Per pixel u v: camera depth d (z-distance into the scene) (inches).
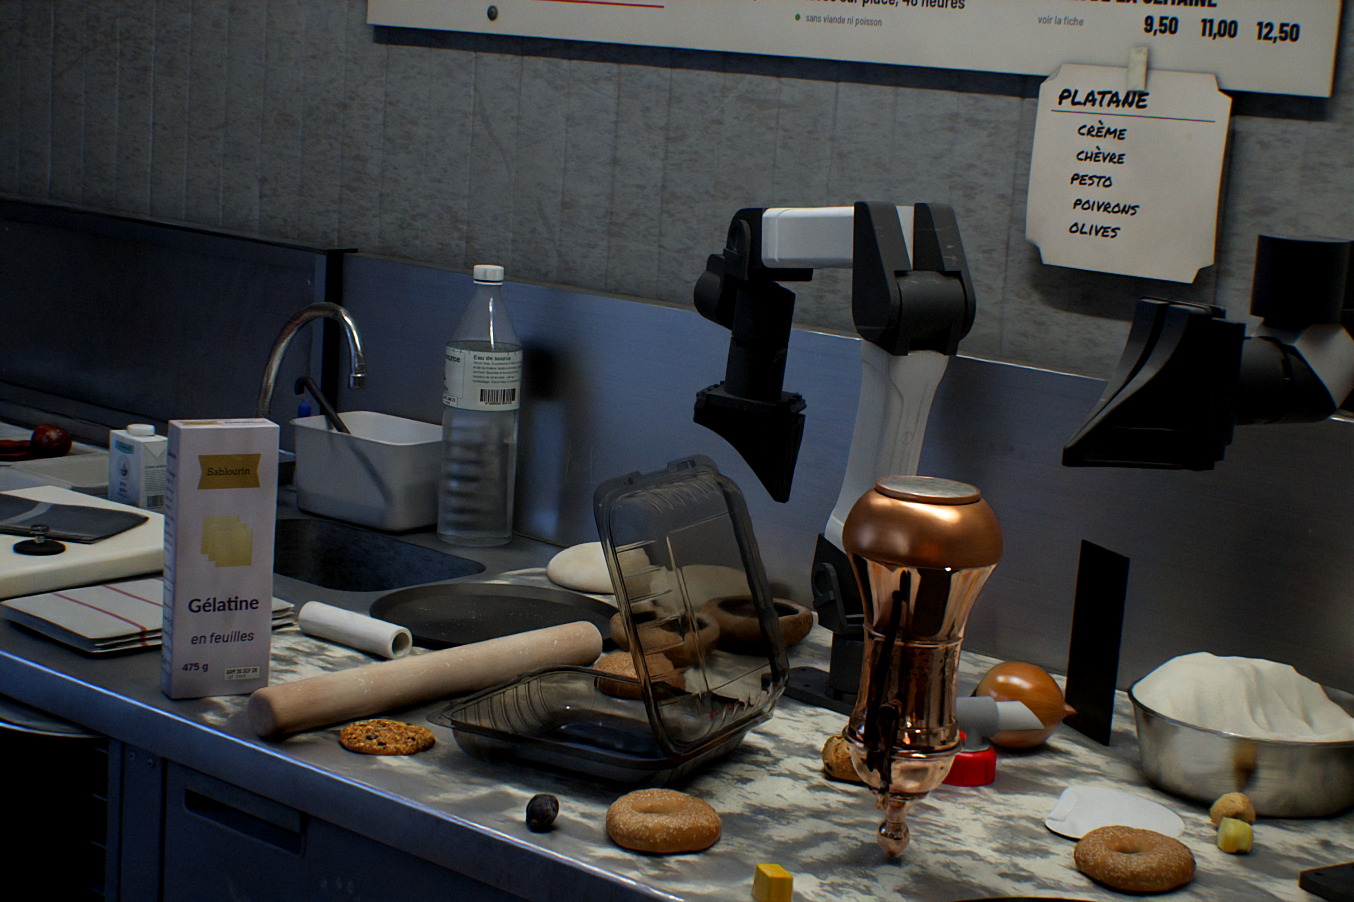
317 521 112.34
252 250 121.64
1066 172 92.54
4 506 103.92
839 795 76.72
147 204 130.49
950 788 78.27
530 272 112.39
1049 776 80.30
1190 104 88.91
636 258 108.06
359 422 116.76
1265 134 87.77
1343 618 85.62
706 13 103.53
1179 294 90.64
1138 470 90.43
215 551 81.71
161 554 99.68
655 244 107.25
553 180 110.90
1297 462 86.21
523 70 111.48
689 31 104.24
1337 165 86.08
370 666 81.92
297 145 122.14
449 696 84.56
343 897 77.12
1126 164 90.91
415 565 108.52
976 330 96.67
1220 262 89.42
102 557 97.29
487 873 71.43
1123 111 90.74
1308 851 74.42
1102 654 84.35
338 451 111.23
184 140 127.94
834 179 100.53
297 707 78.54
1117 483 91.07
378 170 118.44
